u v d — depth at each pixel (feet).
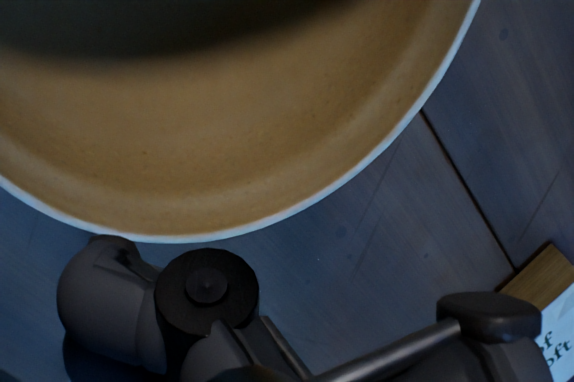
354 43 0.772
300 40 0.814
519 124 1.279
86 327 0.267
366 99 0.730
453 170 1.269
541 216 1.431
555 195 1.417
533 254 1.481
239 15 0.848
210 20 0.849
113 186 0.665
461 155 1.258
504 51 1.182
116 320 0.263
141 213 0.661
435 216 1.307
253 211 0.694
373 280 1.324
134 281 0.265
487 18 1.134
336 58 0.781
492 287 1.479
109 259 0.272
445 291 1.423
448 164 1.256
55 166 0.631
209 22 0.848
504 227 1.401
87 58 0.773
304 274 1.246
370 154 0.701
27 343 1.087
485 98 1.215
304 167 0.721
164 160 0.731
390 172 1.211
